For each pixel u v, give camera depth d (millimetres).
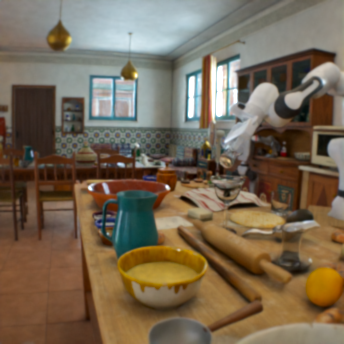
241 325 496
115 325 490
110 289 613
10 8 4132
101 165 3539
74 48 6701
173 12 4516
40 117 6993
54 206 4498
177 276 592
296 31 3543
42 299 1983
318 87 1118
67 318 1790
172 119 7966
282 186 3265
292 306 550
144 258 646
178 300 517
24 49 6513
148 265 639
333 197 2364
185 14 4587
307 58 3004
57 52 6916
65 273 2403
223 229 845
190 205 1354
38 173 3171
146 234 711
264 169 3573
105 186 1414
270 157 3538
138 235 703
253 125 1069
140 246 703
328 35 3064
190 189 1720
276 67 3513
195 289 534
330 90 1301
